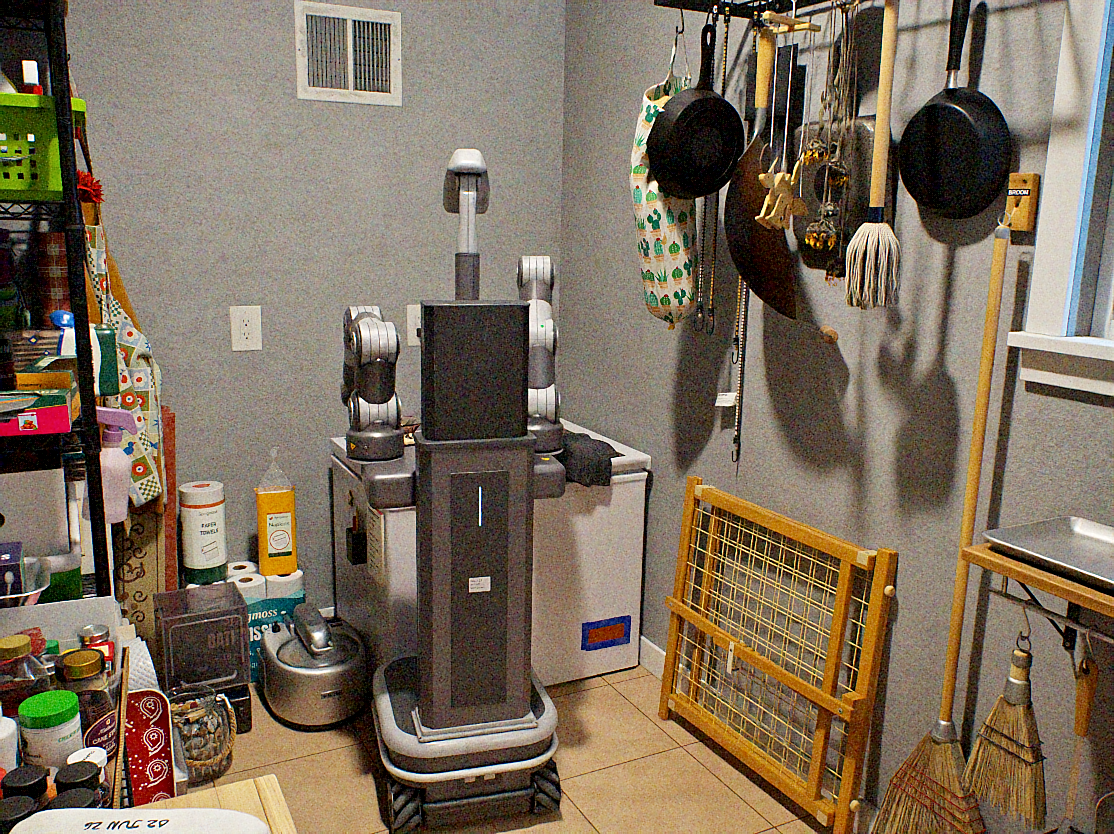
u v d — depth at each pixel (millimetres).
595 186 3008
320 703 2508
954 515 1868
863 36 1981
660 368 2757
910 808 1936
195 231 2709
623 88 2818
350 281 2941
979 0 1730
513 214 3148
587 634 2819
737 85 2353
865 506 2078
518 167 3123
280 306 2859
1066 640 1660
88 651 1292
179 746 2125
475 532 1991
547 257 2281
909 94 1887
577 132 3084
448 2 2913
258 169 2754
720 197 2448
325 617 2823
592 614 2816
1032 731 1491
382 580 2514
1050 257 1629
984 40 1727
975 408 1735
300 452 2974
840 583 2080
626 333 2910
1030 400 1700
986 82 1730
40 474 1772
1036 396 1689
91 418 1714
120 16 2521
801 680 2142
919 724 1989
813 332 2181
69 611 1517
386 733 2097
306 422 2964
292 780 2321
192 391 2790
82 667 1255
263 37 2692
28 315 2158
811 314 2182
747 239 1939
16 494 1760
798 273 2210
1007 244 1665
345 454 2773
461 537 1984
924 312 1895
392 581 2496
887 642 2051
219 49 2646
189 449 2818
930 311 1882
